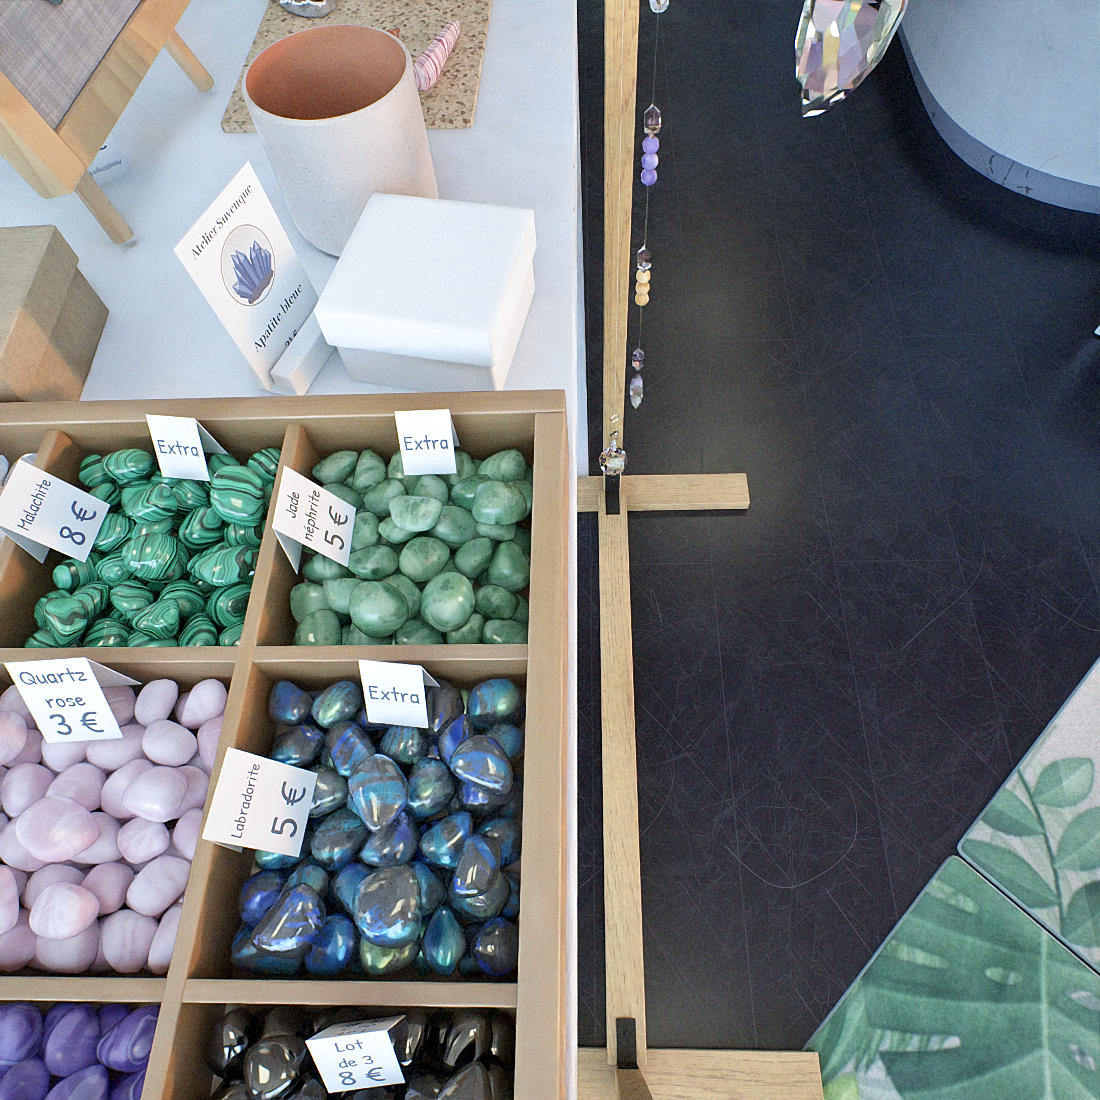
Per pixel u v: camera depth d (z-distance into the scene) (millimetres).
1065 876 970
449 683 281
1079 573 1165
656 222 1572
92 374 391
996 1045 891
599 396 1369
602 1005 932
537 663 262
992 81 1438
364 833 257
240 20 540
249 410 320
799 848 1004
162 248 433
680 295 1474
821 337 1408
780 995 928
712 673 1120
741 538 1222
